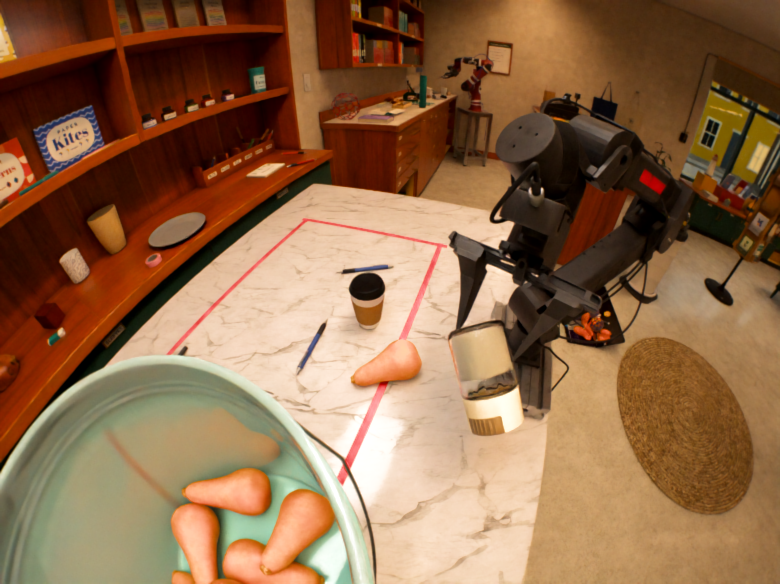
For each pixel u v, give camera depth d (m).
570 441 1.093
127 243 0.769
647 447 0.976
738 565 0.417
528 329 0.387
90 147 0.573
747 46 1.265
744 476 0.674
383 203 0.995
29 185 0.426
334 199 1.028
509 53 2.944
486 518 0.317
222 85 0.999
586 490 0.910
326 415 0.446
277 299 0.647
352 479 0.234
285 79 1.131
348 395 0.473
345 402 0.463
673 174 2.872
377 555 0.289
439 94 3.513
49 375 0.384
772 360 1.130
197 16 0.703
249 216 0.969
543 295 0.386
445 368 0.509
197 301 0.644
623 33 2.090
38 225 0.497
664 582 0.508
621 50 2.250
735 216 2.202
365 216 0.925
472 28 2.891
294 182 1.163
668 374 1.256
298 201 1.028
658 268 1.583
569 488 0.933
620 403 1.185
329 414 0.447
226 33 0.733
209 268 0.741
